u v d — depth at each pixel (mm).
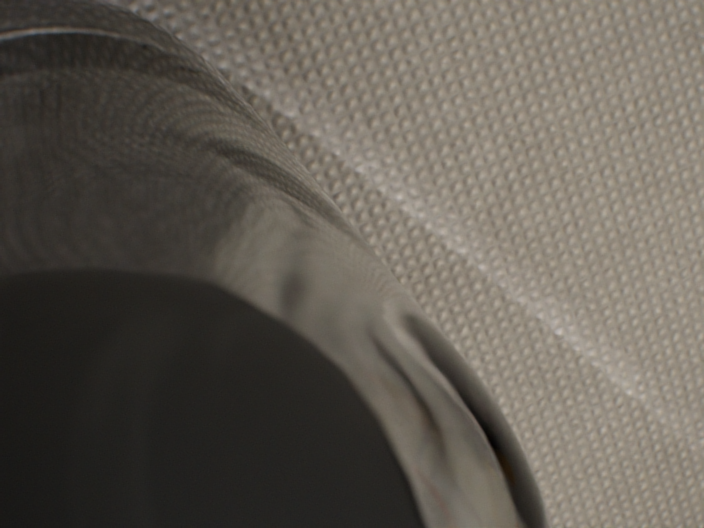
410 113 138
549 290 151
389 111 137
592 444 161
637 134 147
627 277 153
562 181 146
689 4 142
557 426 158
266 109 133
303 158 136
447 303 147
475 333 150
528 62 140
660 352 158
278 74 132
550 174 145
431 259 145
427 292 146
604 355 156
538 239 148
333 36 132
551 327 153
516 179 144
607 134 145
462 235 145
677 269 155
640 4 141
